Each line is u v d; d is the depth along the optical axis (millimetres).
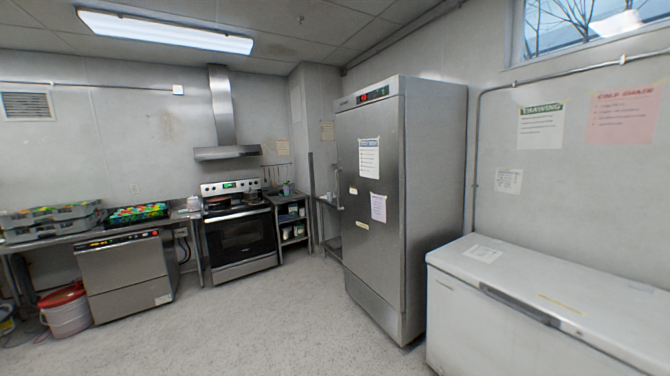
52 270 2234
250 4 1573
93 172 2313
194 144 2751
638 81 960
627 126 1003
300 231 3017
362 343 1691
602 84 1052
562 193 1229
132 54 2220
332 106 2953
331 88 2916
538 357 907
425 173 1425
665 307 834
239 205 2645
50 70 2081
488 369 1102
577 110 1136
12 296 2088
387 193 1413
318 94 2831
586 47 1073
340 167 1891
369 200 1590
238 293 2373
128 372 1558
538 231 1346
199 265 2453
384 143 1377
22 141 2041
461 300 1186
